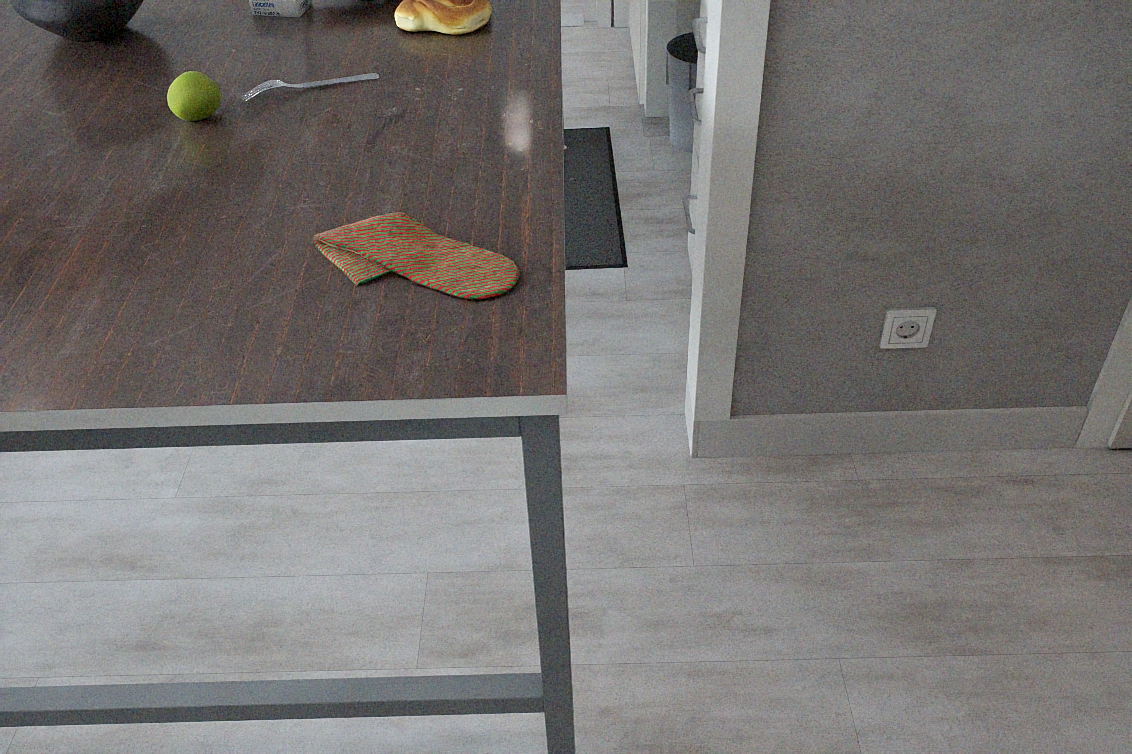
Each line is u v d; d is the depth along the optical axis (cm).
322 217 126.8
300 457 204.1
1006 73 150.8
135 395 103.2
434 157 137.1
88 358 107.7
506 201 128.4
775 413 194.8
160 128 145.5
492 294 113.2
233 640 172.4
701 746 155.8
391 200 129.3
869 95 152.9
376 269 117.2
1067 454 198.6
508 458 202.2
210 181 134.1
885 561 180.7
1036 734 155.6
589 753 155.5
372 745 157.5
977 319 180.5
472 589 178.8
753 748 155.3
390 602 177.3
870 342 183.7
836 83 151.7
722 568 180.6
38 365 107.1
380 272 116.8
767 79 151.2
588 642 170.1
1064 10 144.8
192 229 125.7
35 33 172.1
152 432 105.4
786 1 143.7
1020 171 161.4
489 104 148.0
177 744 158.5
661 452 202.2
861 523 187.3
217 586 180.9
